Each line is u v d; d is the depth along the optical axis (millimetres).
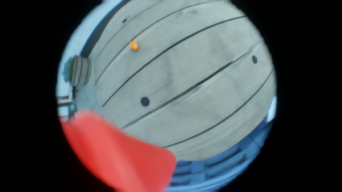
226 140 175
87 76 1122
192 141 203
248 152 293
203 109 192
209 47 178
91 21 596
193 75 194
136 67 232
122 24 246
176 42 200
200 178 387
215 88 182
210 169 432
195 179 401
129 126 253
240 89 162
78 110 1584
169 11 194
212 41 174
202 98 192
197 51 187
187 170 613
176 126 212
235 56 159
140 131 243
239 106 164
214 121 186
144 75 227
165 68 211
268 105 122
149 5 211
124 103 251
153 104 225
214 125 195
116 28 256
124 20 236
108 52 267
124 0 632
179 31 194
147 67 223
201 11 167
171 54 204
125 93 248
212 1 148
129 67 239
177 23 193
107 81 271
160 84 216
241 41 145
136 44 212
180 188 368
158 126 225
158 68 215
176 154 217
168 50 206
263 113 131
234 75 165
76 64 775
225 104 177
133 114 244
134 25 230
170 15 195
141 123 239
